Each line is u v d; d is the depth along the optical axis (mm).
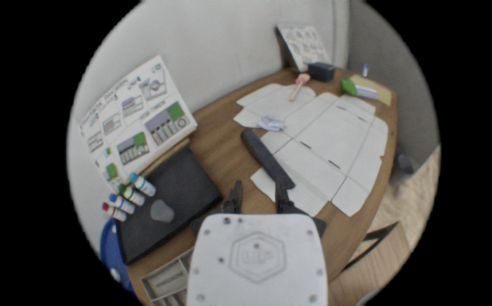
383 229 275
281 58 672
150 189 280
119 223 234
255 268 65
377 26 394
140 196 272
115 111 263
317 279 53
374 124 328
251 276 59
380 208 788
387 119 337
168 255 194
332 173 261
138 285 125
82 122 181
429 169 709
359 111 378
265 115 424
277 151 324
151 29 227
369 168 245
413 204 630
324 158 289
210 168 327
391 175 855
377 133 303
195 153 370
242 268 65
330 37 817
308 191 248
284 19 500
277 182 174
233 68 542
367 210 192
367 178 232
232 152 349
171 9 216
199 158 355
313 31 618
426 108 395
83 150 224
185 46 354
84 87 146
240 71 574
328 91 489
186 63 400
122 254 163
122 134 292
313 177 265
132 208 259
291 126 373
